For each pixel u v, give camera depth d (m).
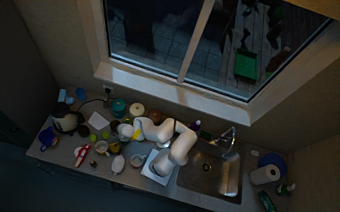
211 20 3.676
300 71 1.152
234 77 2.197
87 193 2.187
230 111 1.572
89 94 1.708
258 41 2.525
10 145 2.249
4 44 1.119
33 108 1.543
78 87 1.730
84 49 1.291
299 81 1.132
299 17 2.373
